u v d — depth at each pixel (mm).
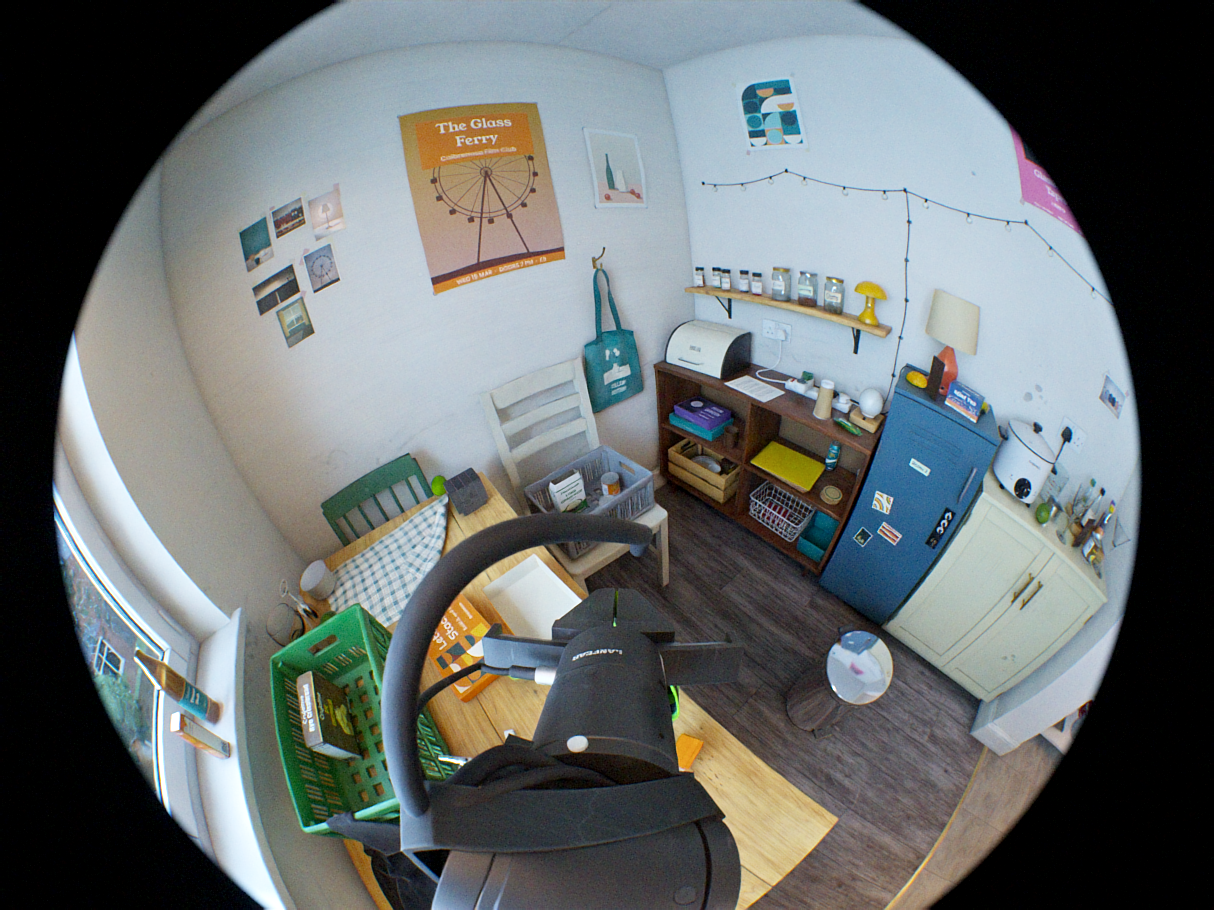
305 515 910
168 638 215
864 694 617
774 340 1330
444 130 592
